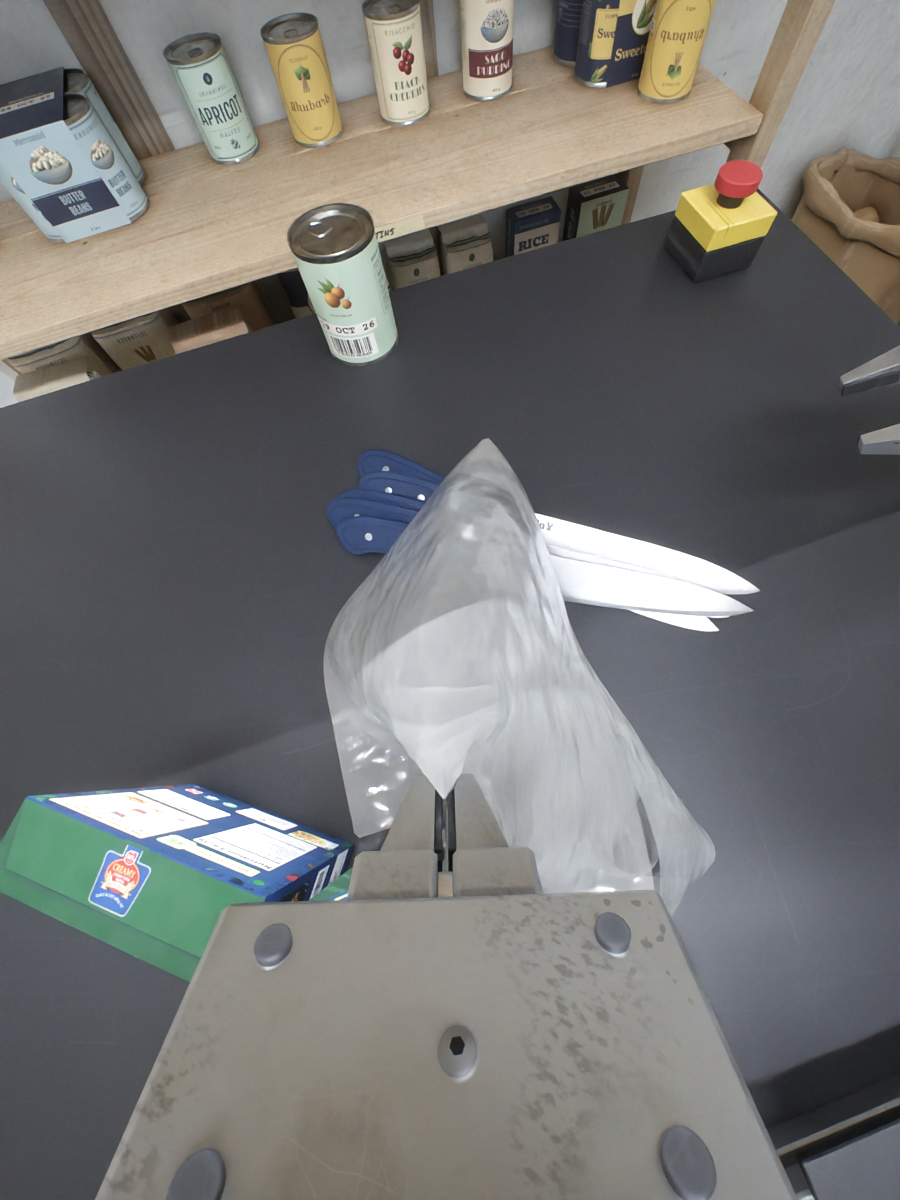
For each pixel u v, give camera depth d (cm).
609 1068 6.1
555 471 40.3
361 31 64.1
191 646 36.7
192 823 24.3
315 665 35.4
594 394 43.2
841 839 28.6
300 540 39.6
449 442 42.4
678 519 37.7
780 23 54.9
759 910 27.6
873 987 25.8
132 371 49.0
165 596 38.6
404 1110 5.7
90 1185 25.0
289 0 59.4
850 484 37.8
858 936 26.7
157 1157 5.3
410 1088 5.9
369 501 37.1
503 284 49.8
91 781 33.3
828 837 28.7
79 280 57.6
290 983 7.0
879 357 24.2
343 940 7.6
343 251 37.2
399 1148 5.4
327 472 42.1
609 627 34.8
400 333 48.1
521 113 64.6
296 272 77.3
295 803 31.8
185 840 21.7
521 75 68.7
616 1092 5.9
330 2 60.8
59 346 75.1
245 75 64.2
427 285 50.6
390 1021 6.6
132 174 59.9
